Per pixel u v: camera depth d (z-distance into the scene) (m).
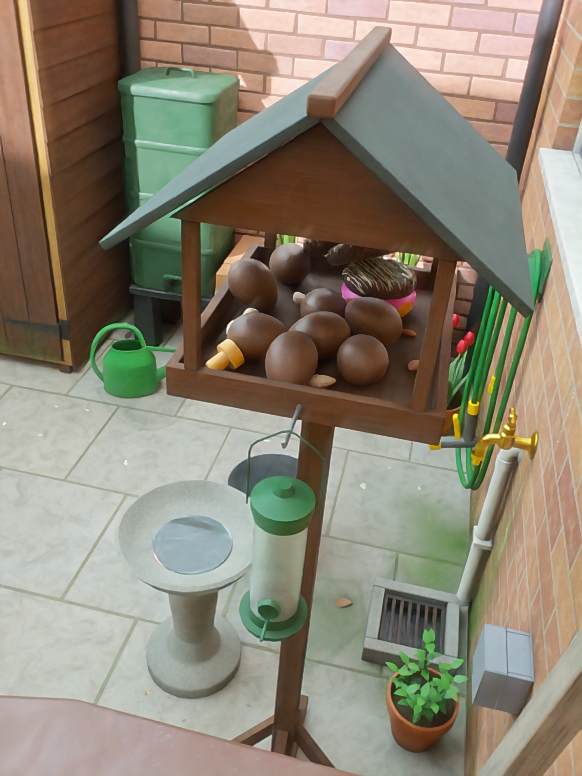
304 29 2.676
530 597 1.365
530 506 1.510
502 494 1.796
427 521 2.387
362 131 0.607
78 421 2.707
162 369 2.862
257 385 0.775
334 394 0.764
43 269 2.681
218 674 1.817
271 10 2.667
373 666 1.916
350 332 0.854
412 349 0.909
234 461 2.573
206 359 0.857
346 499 2.448
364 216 0.646
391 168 0.599
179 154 2.635
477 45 2.579
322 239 0.667
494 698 1.273
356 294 0.938
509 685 1.245
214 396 0.796
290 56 2.740
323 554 2.234
